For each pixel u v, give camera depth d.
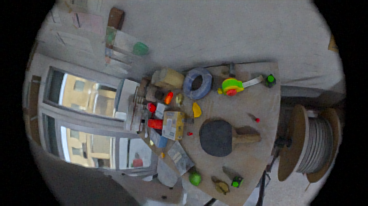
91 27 0.224
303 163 0.178
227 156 0.324
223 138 0.346
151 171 1.779
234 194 0.240
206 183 0.342
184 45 0.378
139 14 0.217
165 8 0.196
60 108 0.635
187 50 0.412
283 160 0.407
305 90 0.303
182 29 0.283
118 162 1.310
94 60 0.646
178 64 0.581
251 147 0.271
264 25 0.156
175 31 0.298
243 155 0.283
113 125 1.283
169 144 0.575
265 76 0.282
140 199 0.055
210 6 0.169
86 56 0.544
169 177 1.537
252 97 0.311
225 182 0.289
